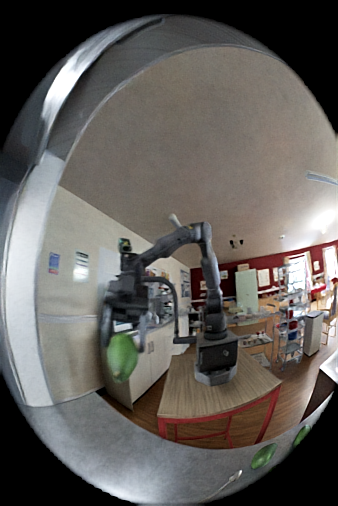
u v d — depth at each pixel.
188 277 5.936
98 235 1.684
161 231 2.571
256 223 2.222
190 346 3.388
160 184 1.418
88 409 0.233
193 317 4.804
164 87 0.479
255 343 1.441
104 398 1.122
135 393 1.177
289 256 4.102
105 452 0.095
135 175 1.247
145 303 0.231
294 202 1.339
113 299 0.215
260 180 1.200
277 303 3.825
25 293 0.175
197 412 0.286
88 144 0.748
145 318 0.215
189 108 0.633
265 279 4.600
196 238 0.441
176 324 0.614
